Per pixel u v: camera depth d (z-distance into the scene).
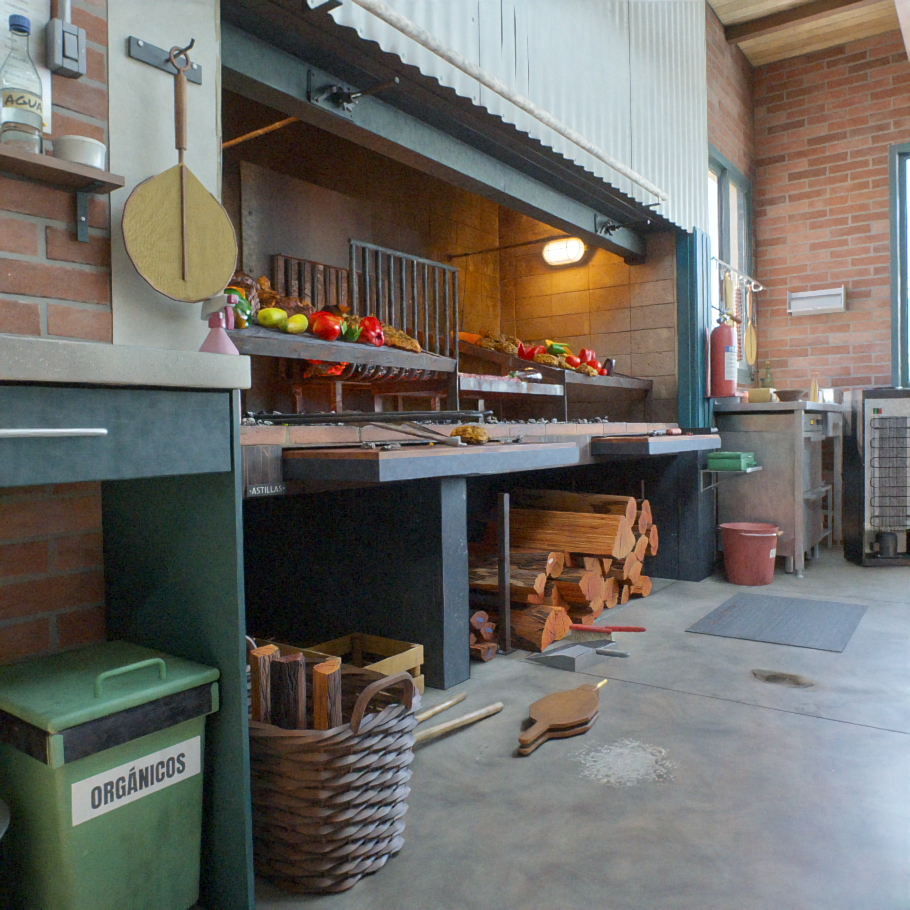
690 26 3.743
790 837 1.403
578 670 2.414
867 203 4.634
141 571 1.291
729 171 4.563
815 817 1.473
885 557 4.074
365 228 3.456
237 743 1.150
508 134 2.537
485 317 4.280
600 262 4.018
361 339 2.309
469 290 4.150
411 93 2.212
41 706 0.993
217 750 1.181
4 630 1.227
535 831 1.450
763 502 3.946
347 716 1.541
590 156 2.796
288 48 1.928
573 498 3.251
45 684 1.082
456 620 2.312
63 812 0.978
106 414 0.969
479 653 2.489
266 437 1.672
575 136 2.543
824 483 4.839
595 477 4.078
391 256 2.952
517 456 1.992
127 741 1.032
